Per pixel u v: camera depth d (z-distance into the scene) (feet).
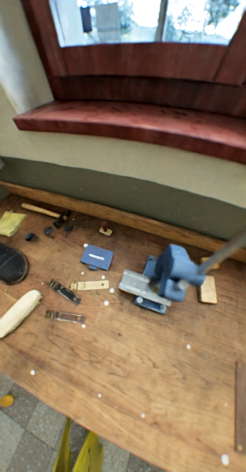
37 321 1.086
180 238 1.420
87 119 0.681
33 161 1.258
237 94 0.662
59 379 0.880
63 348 0.987
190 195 0.990
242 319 1.070
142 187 1.104
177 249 0.849
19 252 1.400
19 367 0.909
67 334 1.040
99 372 0.908
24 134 0.989
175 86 0.734
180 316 1.107
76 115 0.733
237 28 0.455
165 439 0.712
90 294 1.216
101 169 1.078
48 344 0.998
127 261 1.386
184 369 0.908
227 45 0.506
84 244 1.491
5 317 0.996
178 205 1.131
